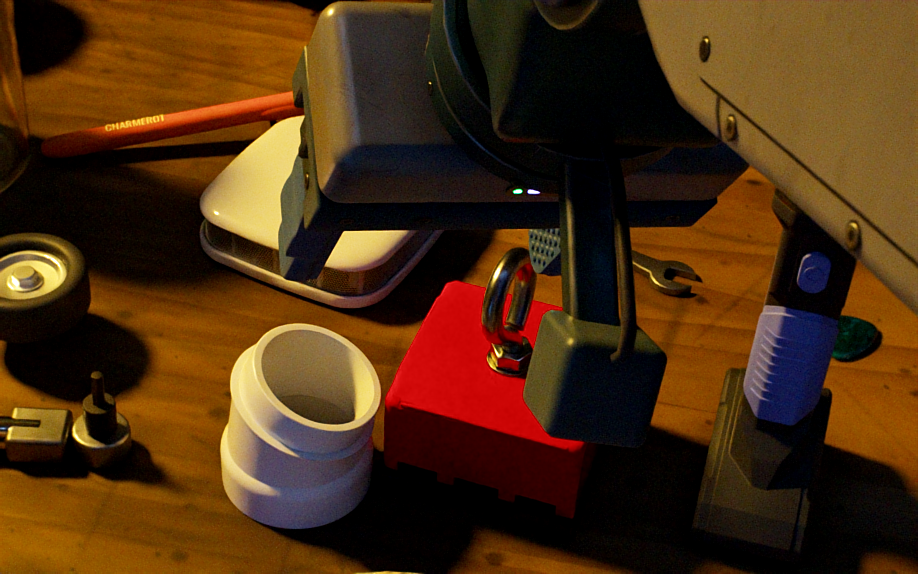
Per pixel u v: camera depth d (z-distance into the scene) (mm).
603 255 376
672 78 275
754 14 245
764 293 887
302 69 438
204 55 1033
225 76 1017
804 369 710
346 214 430
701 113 266
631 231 922
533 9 344
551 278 887
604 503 766
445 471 747
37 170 935
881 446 804
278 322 848
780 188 241
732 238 922
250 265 866
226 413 797
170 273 873
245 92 1005
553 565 736
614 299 374
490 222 448
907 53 204
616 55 353
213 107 950
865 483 785
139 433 783
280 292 866
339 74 406
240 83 1012
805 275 675
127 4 1073
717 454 751
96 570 720
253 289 867
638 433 365
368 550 737
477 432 723
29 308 781
